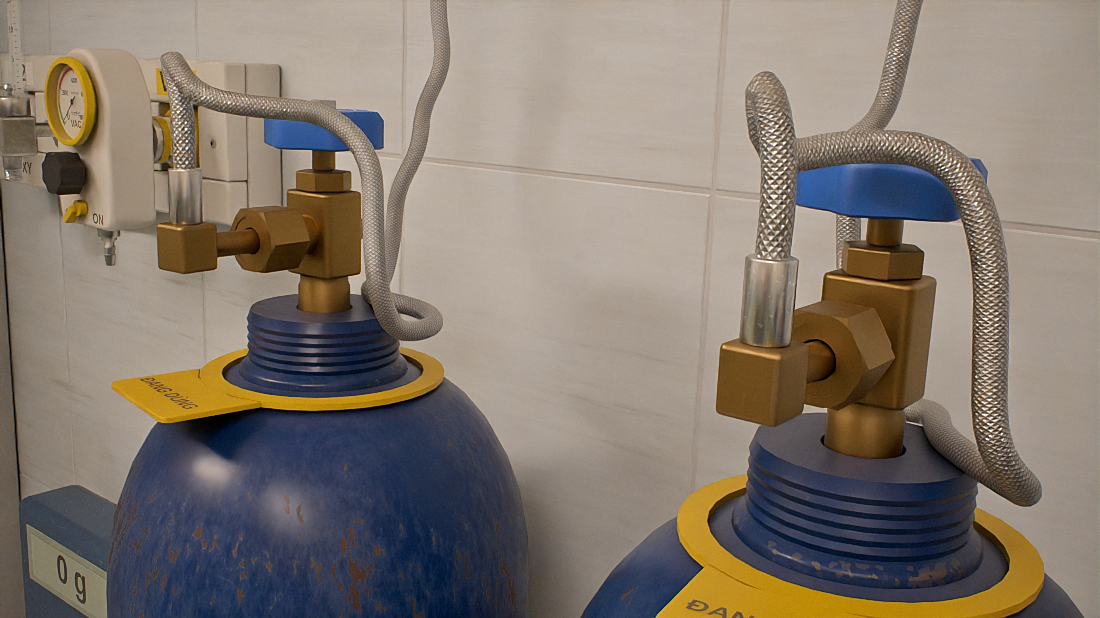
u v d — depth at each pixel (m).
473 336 0.739
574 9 0.647
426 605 0.520
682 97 0.608
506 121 0.694
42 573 1.019
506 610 0.566
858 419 0.379
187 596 0.507
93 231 1.053
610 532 0.684
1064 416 0.500
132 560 0.530
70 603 0.990
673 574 0.385
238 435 0.524
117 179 0.774
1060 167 0.487
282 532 0.502
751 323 0.311
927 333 0.378
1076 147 0.481
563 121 0.664
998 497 0.524
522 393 0.717
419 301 0.570
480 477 0.560
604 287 0.661
